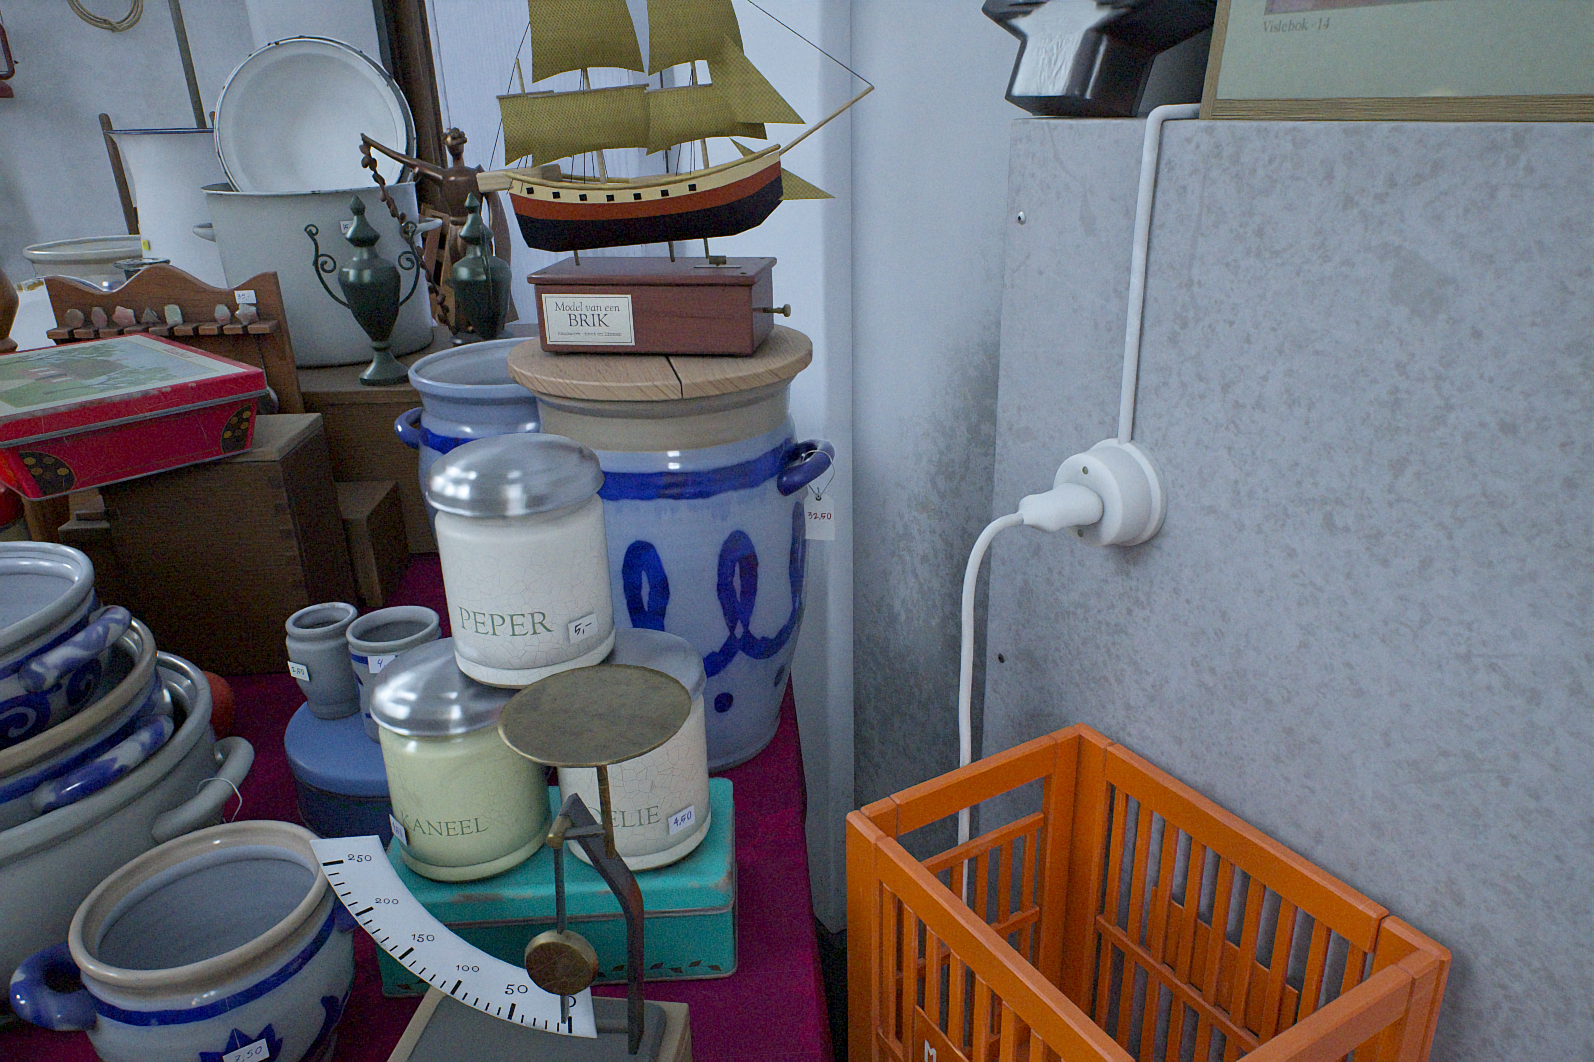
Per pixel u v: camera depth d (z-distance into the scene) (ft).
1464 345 1.699
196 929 2.048
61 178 12.879
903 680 4.036
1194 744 2.342
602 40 2.365
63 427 2.669
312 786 2.545
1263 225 1.946
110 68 12.798
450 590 1.921
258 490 3.125
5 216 12.732
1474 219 1.651
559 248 2.555
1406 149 1.713
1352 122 1.786
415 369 3.247
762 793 2.719
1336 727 2.036
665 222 2.454
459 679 1.996
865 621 4.180
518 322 6.195
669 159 4.517
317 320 4.052
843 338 3.836
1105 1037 1.715
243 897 2.076
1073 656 2.611
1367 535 1.901
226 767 2.174
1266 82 1.950
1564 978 1.782
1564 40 1.564
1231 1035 2.330
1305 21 1.875
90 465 2.763
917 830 4.178
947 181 3.244
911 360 3.580
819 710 4.409
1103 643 2.514
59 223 12.996
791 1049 2.002
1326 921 2.041
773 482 2.538
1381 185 1.756
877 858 2.172
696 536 2.449
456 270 3.733
